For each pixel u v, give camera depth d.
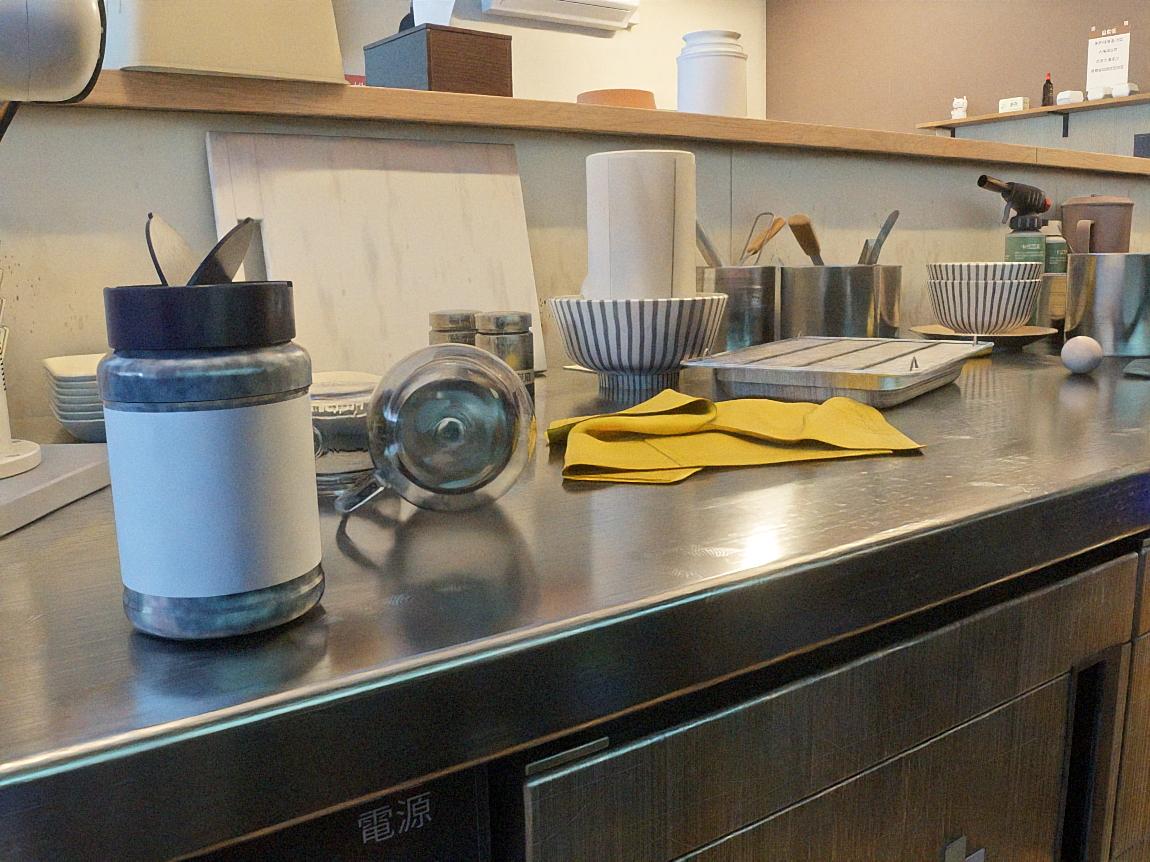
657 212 0.961
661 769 0.416
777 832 0.465
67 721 0.288
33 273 0.902
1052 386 0.957
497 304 1.126
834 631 0.450
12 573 0.433
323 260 1.016
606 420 0.691
